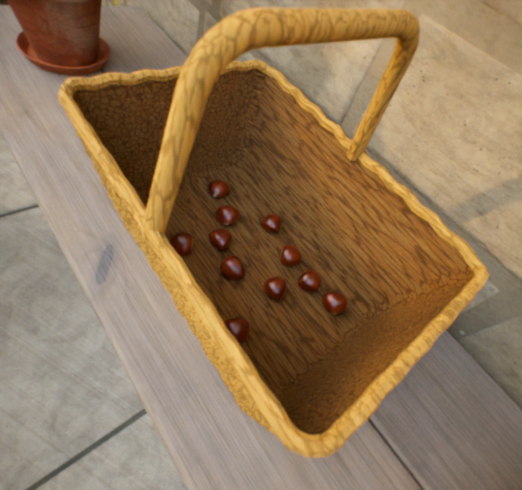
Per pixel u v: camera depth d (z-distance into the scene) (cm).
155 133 36.7
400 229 33.4
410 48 23.5
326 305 37.7
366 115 30.0
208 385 31.0
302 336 35.7
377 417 33.6
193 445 28.0
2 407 60.9
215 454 28.0
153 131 36.3
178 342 32.6
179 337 32.9
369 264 37.3
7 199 85.4
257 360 32.9
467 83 32.5
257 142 44.5
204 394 30.5
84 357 69.3
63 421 62.1
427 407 35.7
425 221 31.3
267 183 45.5
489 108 31.9
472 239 38.2
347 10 17.6
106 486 58.5
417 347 21.9
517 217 33.7
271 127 41.9
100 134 32.7
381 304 37.5
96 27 49.9
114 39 61.1
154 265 30.7
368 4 36.6
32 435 59.8
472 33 30.7
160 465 62.3
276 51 49.6
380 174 33.0
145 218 21.2
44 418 61.6
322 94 46.2
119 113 32.5
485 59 30.6
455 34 31.7
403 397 35.6
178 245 36.3
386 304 36.9
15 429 59.6
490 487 32.6
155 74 32.1
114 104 31.6
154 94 33.6
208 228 40.7
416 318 27.8
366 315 39.0
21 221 83.0
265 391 17.6
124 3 82.4
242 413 30.4
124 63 57.5
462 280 29.5
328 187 38.3
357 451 31.2
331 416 19.8
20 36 51.3
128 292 34.1
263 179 45.8
